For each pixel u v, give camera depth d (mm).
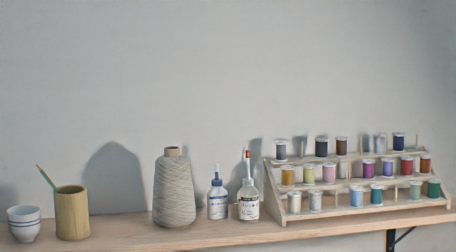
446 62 1961
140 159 1840
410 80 1949
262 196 1926
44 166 1793
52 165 1797
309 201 1773
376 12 1892
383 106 1947
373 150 1966
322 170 1820
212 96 1846
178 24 1794
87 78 1774
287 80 1878
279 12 1839
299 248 1977
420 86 1959
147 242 1664
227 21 1817
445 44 1950
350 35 1890
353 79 1915
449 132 2004
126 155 1830
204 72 1830
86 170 1817
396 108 1956
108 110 1799
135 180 1847
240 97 1862
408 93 1955
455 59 1965
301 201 1917
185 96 1832
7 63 1726
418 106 1969
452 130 2005
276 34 1849
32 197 1801
